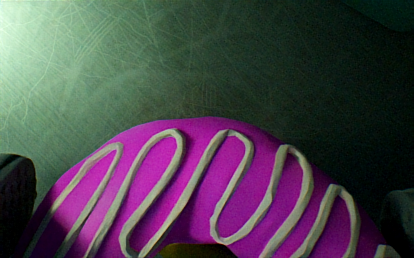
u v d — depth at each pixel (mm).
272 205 79
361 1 141
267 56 161
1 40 185
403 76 151
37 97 177
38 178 172
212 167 84
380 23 155
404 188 146
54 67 178
